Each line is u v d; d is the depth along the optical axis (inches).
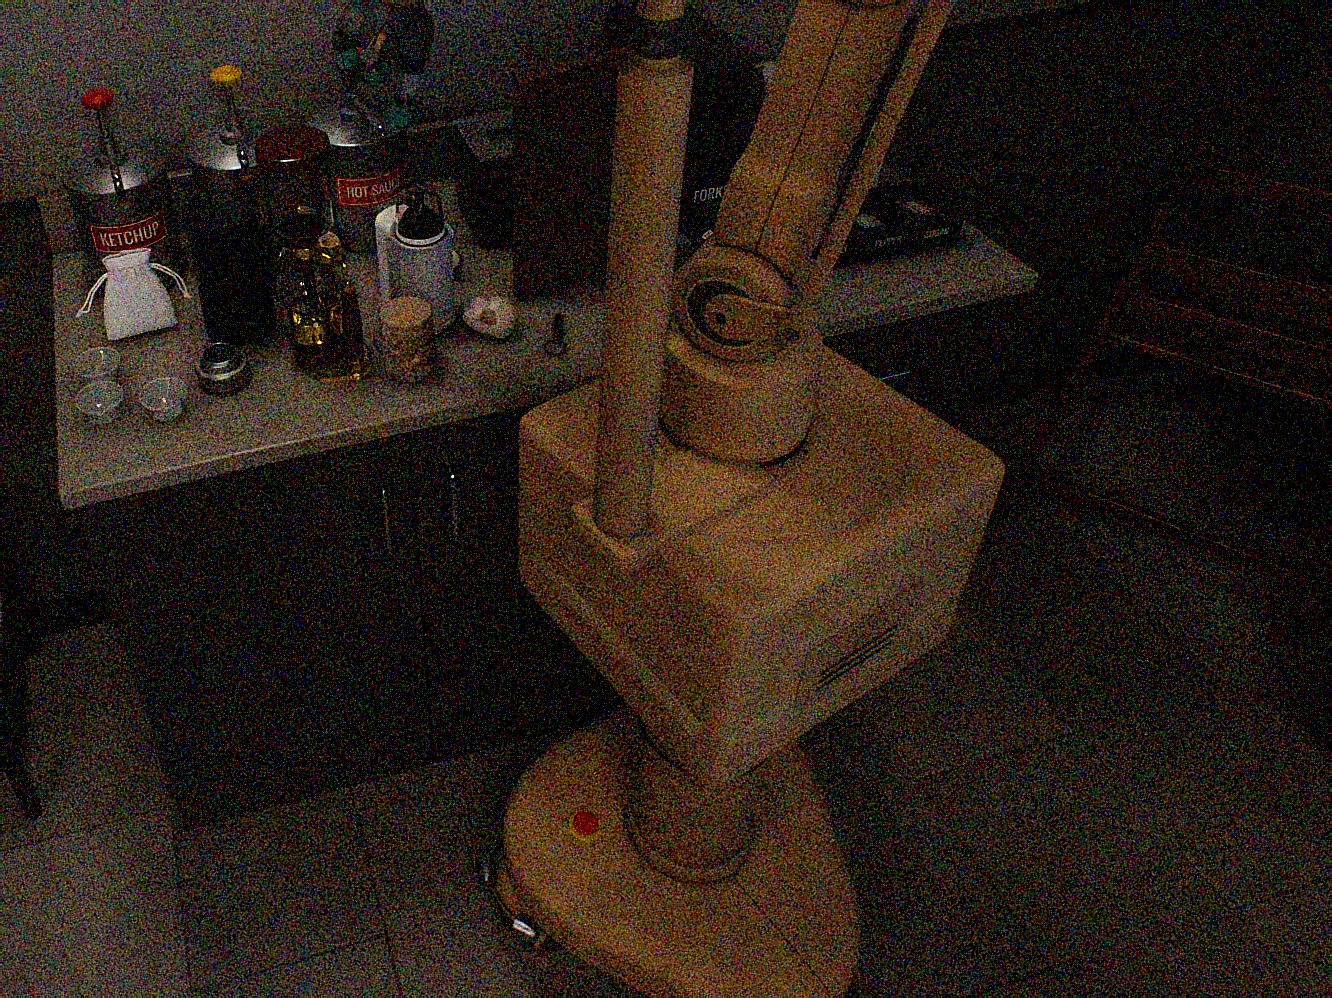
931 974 63.83
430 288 57.11
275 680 64.42
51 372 75.26
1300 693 70.57
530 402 55.56
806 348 42.09
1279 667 77.66
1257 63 85.36
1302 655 78.26
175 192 68.90
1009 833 69.95
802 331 37.66
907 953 64.83
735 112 61.18
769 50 74.33
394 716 69.12
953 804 71.76
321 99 68.67
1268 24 83.41
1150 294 76.35
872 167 33.12
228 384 56.36
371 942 67.87
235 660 62.59
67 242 69.08
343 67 46.67
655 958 56.60
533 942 62.65
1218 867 67.24
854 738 76.03
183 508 55.21
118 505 54.10
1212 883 66.53
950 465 42.58
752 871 59.60
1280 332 72.05
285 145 51.45
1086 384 102.54
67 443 54.61
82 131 66.19
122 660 86.47
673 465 43.48
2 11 61.22
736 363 41.70
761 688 40.94
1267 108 88.33
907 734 75.95
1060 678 78.43
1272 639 78.95
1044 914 65.93
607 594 45.32
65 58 63.50
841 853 60.29
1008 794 71.98
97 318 63.17
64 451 54.15
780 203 37.64
